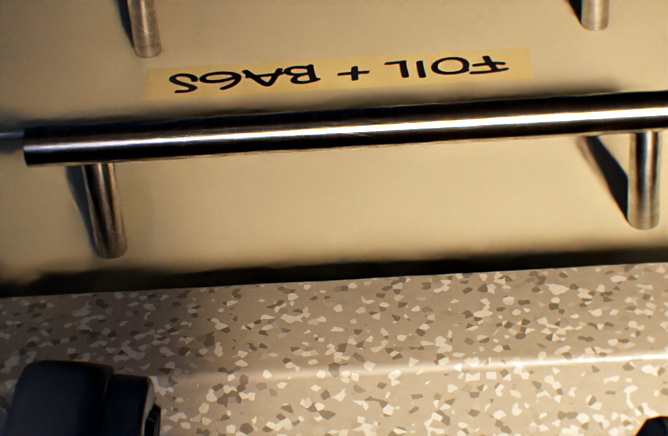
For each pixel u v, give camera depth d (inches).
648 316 17.13
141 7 24.92
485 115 20.21
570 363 16.73
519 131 20.24
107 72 25.13
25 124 24.11
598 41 24.84
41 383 5.49
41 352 17.36
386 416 17.10
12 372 17.13
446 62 24.63
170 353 17.20
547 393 16.92
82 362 5.65
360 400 16.99
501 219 21.44
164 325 17.57
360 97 24.05
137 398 5.48
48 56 25.65
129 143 20.40
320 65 24.81
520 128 20.22
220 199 22.25
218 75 24.79
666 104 20.11
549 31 25.18
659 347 16.73
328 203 22.00
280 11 26.27
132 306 17.87
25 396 5.44
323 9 26.22
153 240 21.61
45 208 22.37
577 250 20.81
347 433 17.22
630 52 24.52
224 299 17.85
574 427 17.15
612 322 17.09
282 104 24.05
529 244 20.97
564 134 20.29
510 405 17.01
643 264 17.83
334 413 17.08
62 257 21.45
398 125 20.25
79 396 5.41
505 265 20.67
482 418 17.10
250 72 24.79
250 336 17.32
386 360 16.87
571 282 17.66
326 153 22.95
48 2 27.06
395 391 16.93
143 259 21.30
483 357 16.80
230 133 20.35
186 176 22.74
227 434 17.24
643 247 20.76
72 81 24.99
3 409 17.09
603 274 17.73
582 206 21.54
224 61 25.15
